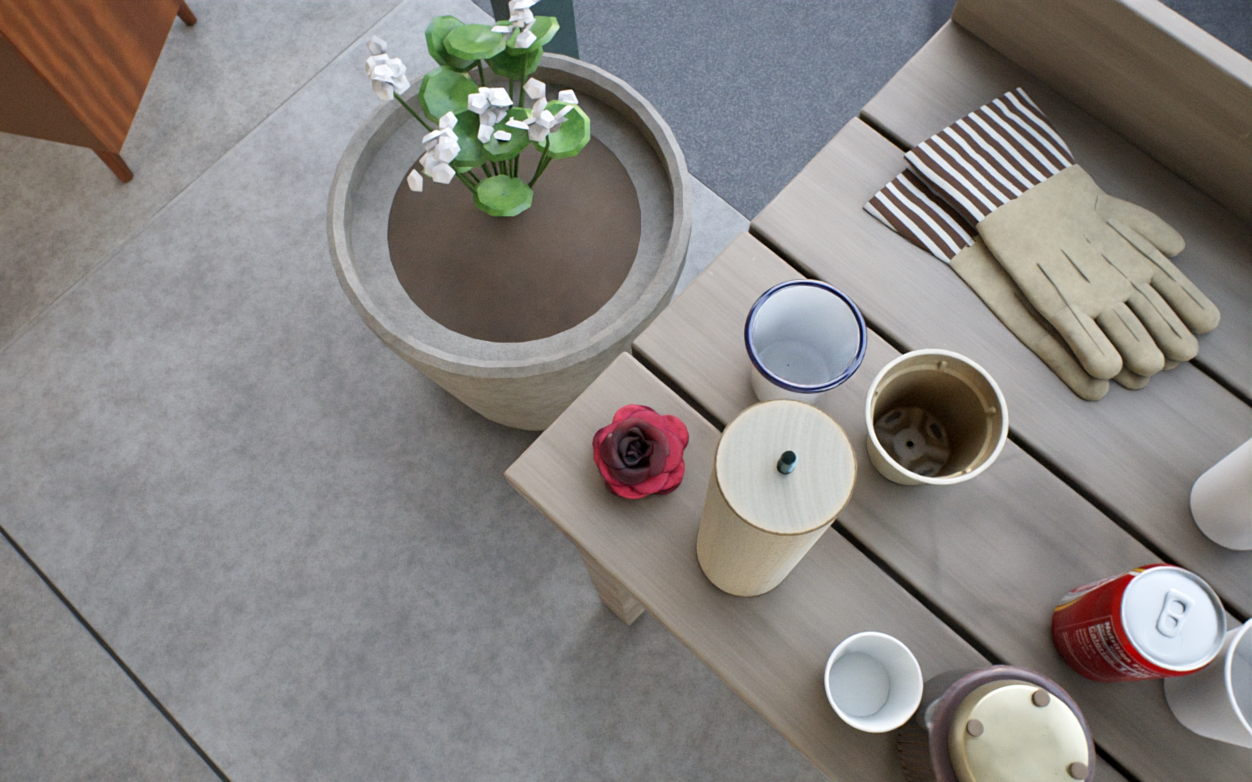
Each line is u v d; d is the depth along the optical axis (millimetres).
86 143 1614
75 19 1468
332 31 1940
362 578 1629
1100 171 854
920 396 776
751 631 750
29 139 1888
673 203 1364
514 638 1594
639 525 775
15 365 1754
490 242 1367
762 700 735
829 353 786
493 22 1936
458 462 1681
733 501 518
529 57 1214
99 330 1770
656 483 764
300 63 1921
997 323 816
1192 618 633
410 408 1711
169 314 1775
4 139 1889
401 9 1951
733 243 843
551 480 788
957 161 833
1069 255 805
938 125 871
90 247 1818
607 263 1355
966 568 759
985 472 780
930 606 764
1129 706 727
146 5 1621
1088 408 793
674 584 762
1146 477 776
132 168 1864
